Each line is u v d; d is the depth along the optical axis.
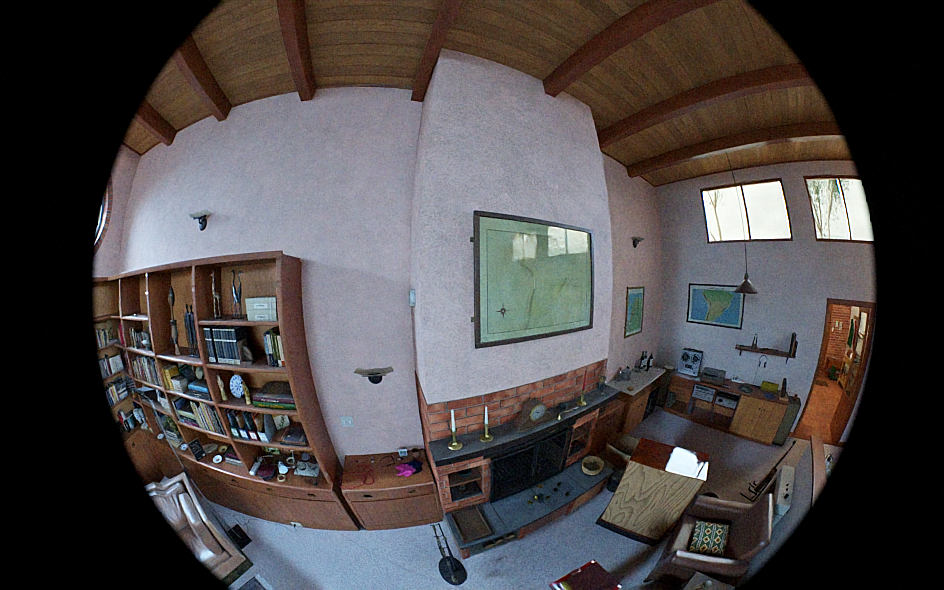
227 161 0.888
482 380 1.397
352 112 1.400
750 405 1.388
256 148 1.034
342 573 0.525
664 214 3.391
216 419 0.696
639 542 0.813
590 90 1.529
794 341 0.928
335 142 1.386
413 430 1.796
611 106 1.694
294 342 1.183
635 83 1.227
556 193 1.580
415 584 0.646
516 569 0.871
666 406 2.917
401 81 1.465
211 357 0.772
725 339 2.302
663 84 1.076
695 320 2.901
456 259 1.292
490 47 1.133
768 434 0.880
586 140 1.739
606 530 1.117
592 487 1.509
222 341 0.840
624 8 0.441
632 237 2.940
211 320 0.775
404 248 1.722
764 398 1.178
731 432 1.571
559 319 1.621
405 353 1.760
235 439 0.756
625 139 2.261
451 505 1.337
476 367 1.376
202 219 0.828
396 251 1.697
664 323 3.539
